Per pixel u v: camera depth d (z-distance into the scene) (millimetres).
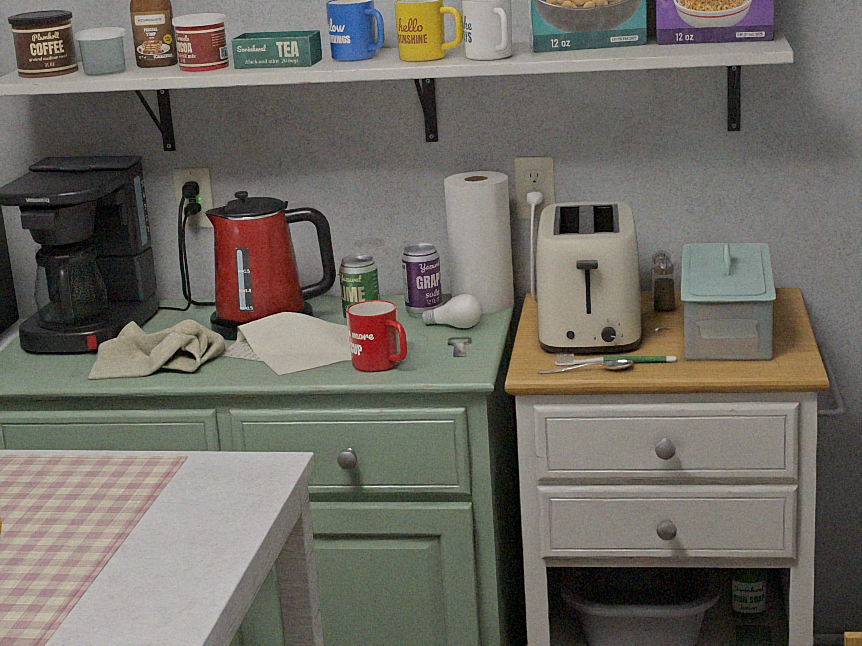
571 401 2386
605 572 2840
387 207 2792
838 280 2728
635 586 2844
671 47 2502
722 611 2756
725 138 2671
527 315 2663
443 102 2714
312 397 2430
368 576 2506
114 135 2814
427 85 2703
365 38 2565
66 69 2637
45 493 2128
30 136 2836
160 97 2774
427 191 2772
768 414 2340
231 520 2012
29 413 2496
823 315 2753
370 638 2544
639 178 2714
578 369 2399
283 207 2624
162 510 2055
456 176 2690
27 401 2498
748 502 2392
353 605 2527
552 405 2387
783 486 2380
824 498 2868
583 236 2420
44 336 2608
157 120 2727
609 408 2371
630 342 2447
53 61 2619
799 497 2389
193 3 2714
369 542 2488
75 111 2808
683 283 2440
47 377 2520
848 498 2862
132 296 2738
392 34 2686
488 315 2677
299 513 2168
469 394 2381
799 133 2652
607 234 2422
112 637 1743
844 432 2820
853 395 2795
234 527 1992
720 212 2715
